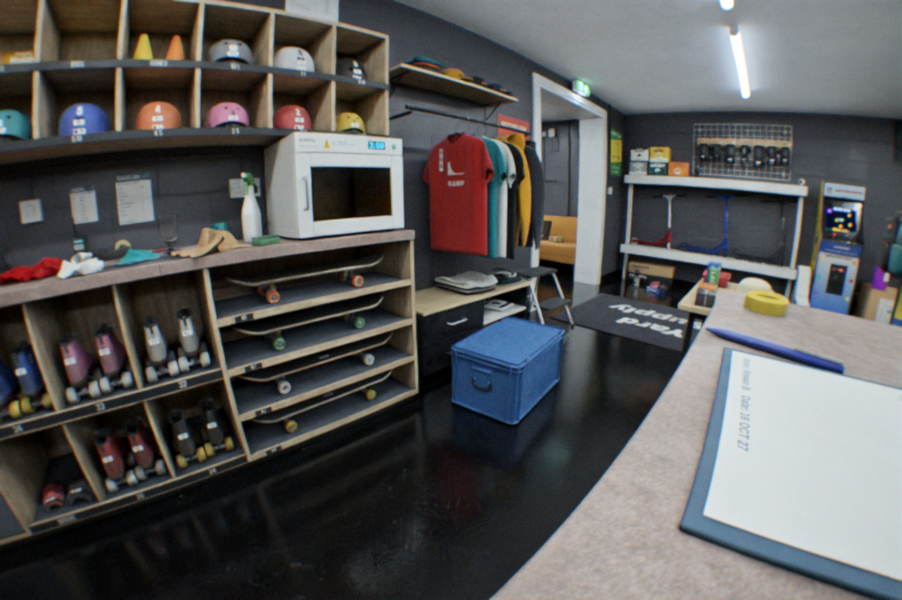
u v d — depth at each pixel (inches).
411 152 83.85
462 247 79.96
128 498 36.45
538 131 116.41
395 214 62.17
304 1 57.05
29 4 22.25
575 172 201.48
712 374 9.05
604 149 155.72
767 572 3.21
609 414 66.44
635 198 178.32
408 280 65.88
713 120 138.40
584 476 50.47
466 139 73.33
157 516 38.22
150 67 35.91
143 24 37.34
